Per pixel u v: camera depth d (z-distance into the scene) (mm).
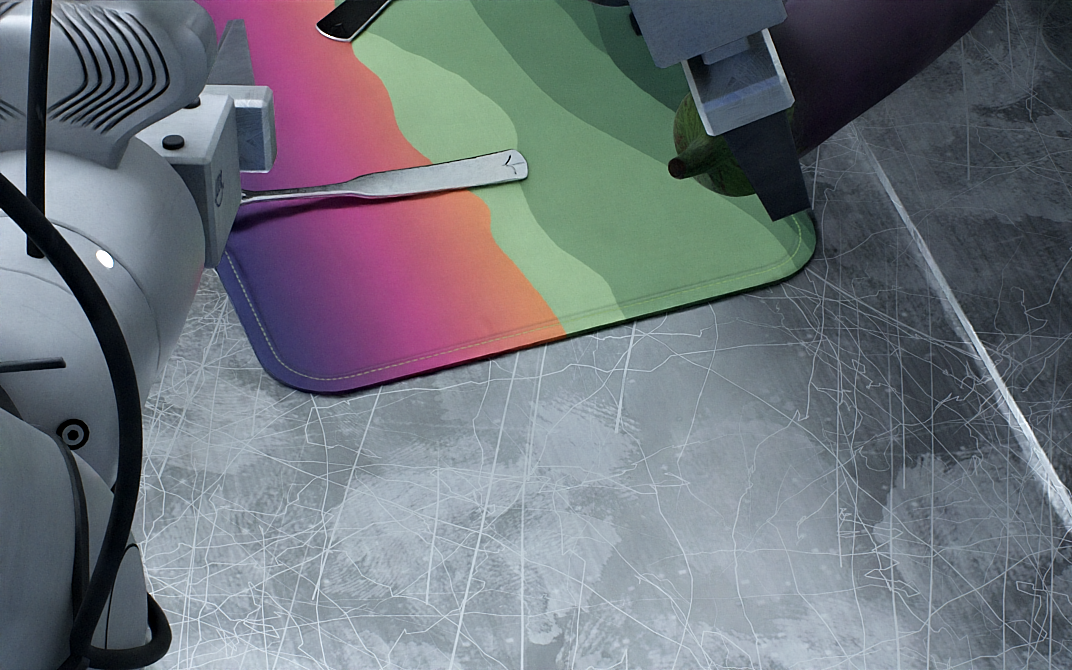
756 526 1163
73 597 679
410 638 1120
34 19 760
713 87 788
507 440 1189
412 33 1351
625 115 1319
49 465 680
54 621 674
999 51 1351
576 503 1168
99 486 706
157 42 806
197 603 1128
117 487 627
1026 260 1260
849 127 1322
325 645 1116
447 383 1209
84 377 765
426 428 1192
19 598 658
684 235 1269
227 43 948
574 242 1263
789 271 1256
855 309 1245
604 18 1363
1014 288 1249
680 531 1160
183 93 813
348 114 1313
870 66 864
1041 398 1206
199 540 1149
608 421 1198
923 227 1271
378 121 1310
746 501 1172
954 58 1347
